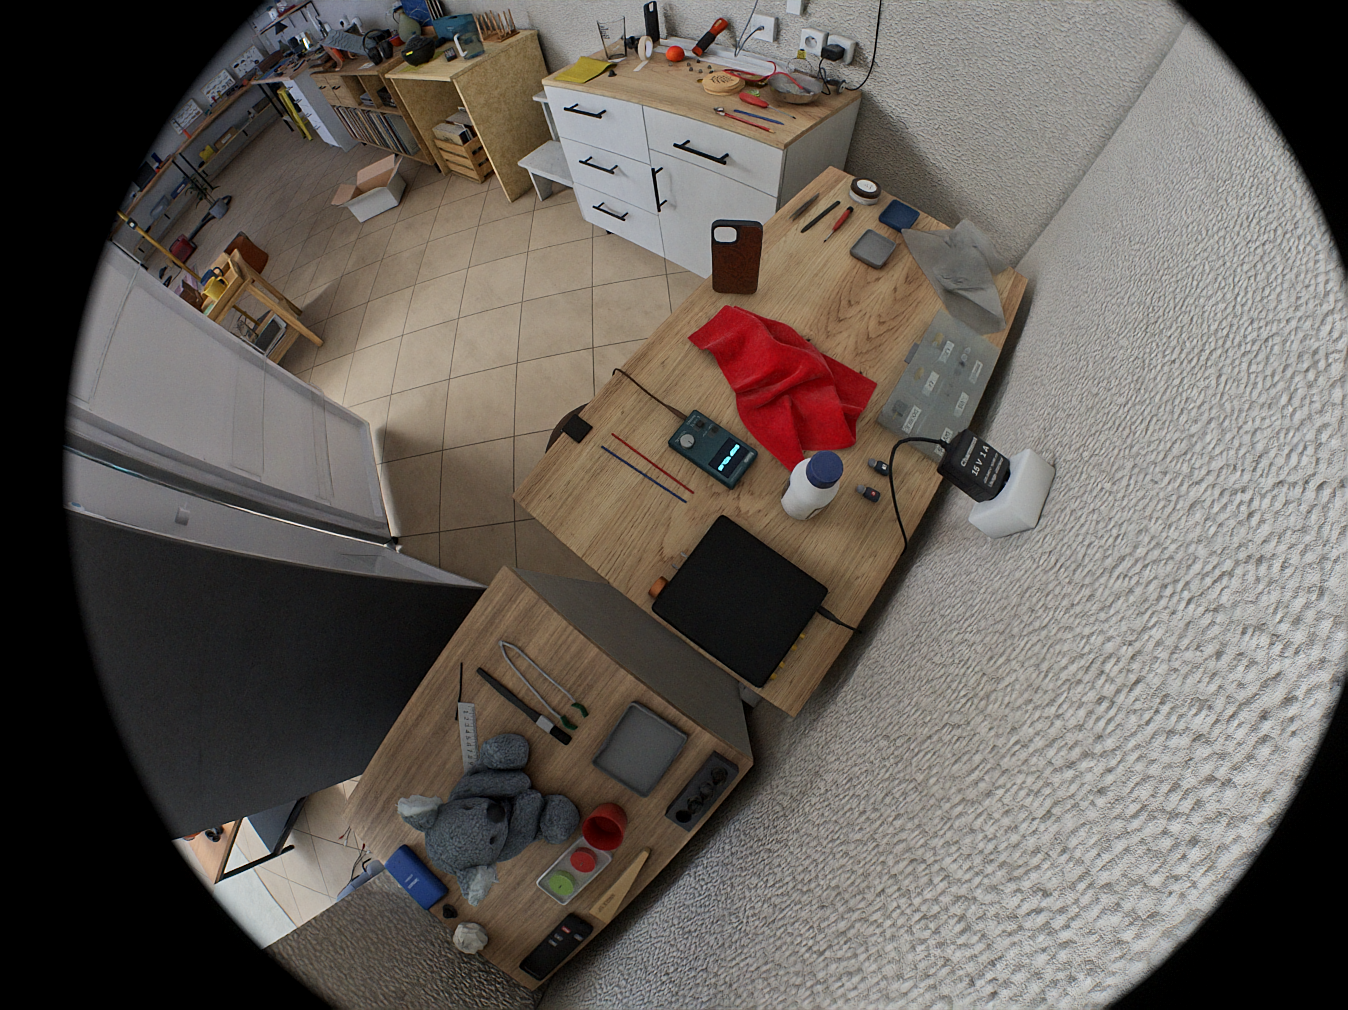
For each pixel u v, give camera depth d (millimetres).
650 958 306
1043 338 548
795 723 560
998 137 791
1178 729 100
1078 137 643
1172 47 309
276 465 814
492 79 1217
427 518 1319
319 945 221
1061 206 819
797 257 705
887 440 603
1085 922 75
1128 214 387
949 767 227
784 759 494
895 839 215
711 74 876
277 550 780
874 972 131
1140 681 135
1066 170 734
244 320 1678
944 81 751
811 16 774
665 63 958
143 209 1900
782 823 363
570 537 564
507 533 1306
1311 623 61
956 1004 84
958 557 442
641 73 937
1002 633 277
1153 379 237
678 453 598
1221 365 162
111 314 315
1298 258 98
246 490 673
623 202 1338
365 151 2143
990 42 591
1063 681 187
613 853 452
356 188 1753
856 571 549
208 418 601
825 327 659
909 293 684
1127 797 102
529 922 406
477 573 1266
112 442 316
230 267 1074
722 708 684
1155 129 351
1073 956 67
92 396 258
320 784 499
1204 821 64
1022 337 663
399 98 1366
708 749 500
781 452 592
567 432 604
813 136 881
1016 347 671
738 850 389
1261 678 74
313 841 913
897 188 1135
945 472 373
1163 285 260
